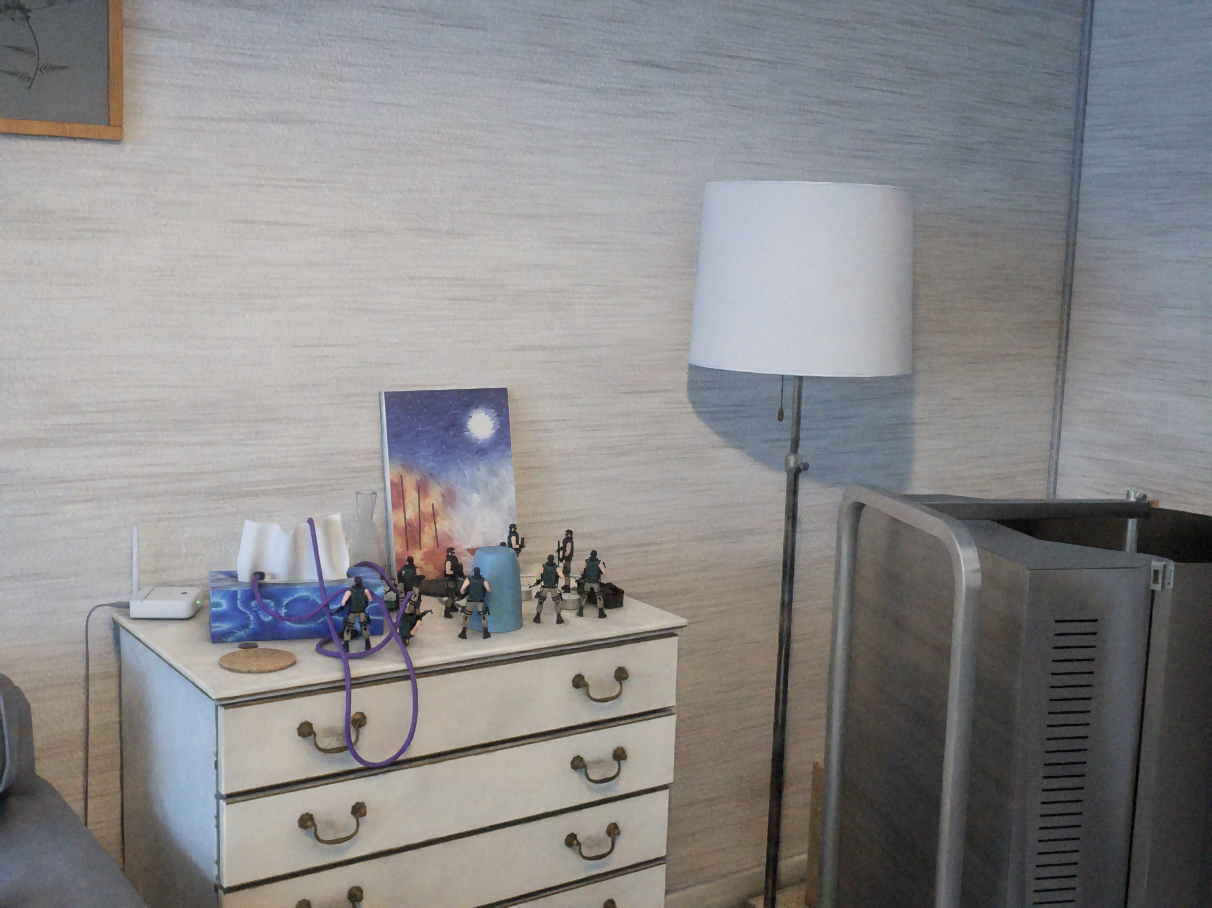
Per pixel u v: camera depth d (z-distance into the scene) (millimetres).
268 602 1983
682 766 2851
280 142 2195
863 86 2883
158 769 2004
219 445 2206
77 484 2088
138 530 2150
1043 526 2451
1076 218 3304
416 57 2307
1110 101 3218
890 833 2273
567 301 2541
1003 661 1905
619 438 2649
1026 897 1898
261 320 2217
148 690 2022
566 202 2511
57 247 2026
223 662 1865
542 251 2496
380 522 2385
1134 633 1878
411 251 2350
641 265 2624
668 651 2181
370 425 2350
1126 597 1869
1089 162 3273
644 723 2169
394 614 2154
